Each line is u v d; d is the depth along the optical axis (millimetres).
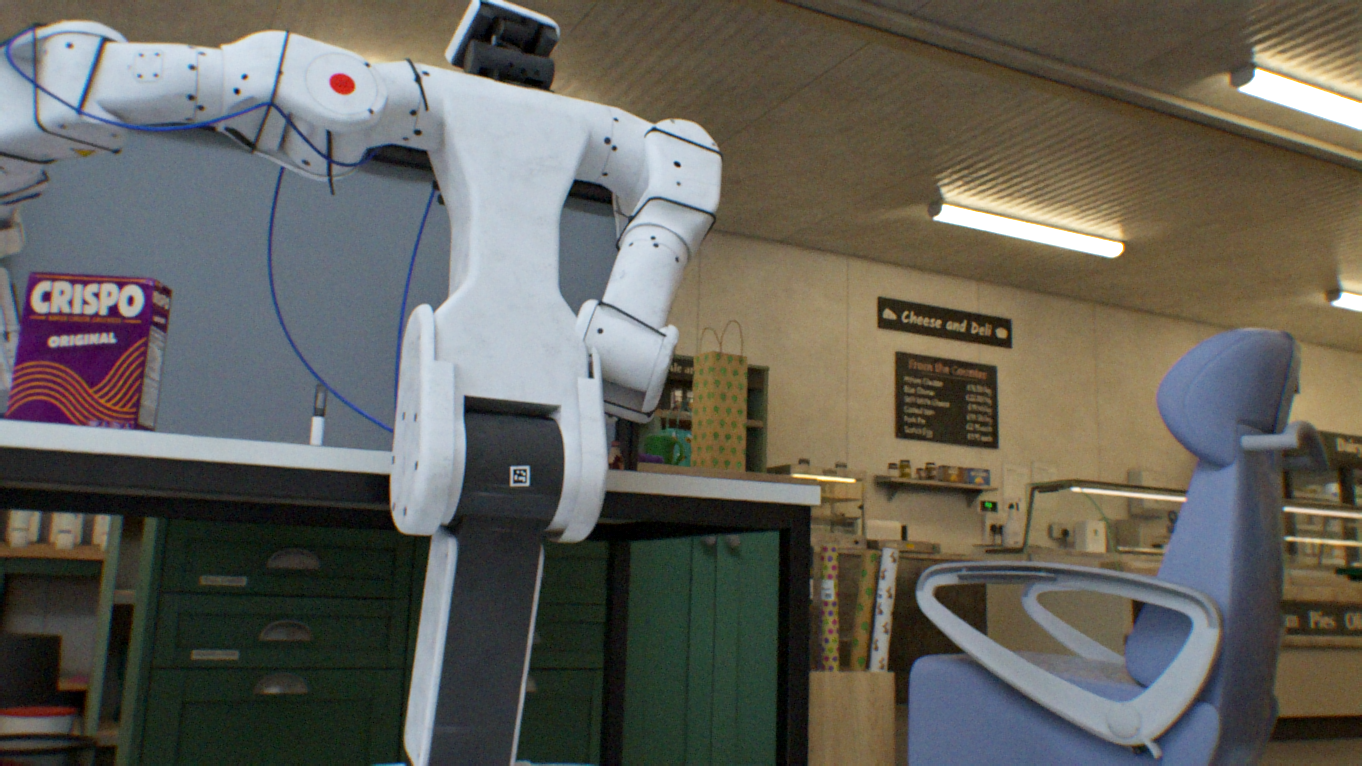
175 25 5113
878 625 3153
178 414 2102
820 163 6480
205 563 2328
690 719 2737
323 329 2238
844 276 8125
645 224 1486
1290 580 5932
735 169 6611
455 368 1336
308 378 2211
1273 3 4639
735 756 2783
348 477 1495
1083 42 5006
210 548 2337
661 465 2765
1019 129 5935
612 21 4954
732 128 6037
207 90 1310
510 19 1566
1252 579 2378
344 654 2412
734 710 2792
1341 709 6001
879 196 6973
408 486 1301
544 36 1563
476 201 1409
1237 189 6673
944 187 6789
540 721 2583
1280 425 2538
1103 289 8830
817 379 7883
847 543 7219
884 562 3181
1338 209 6946
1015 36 4973
